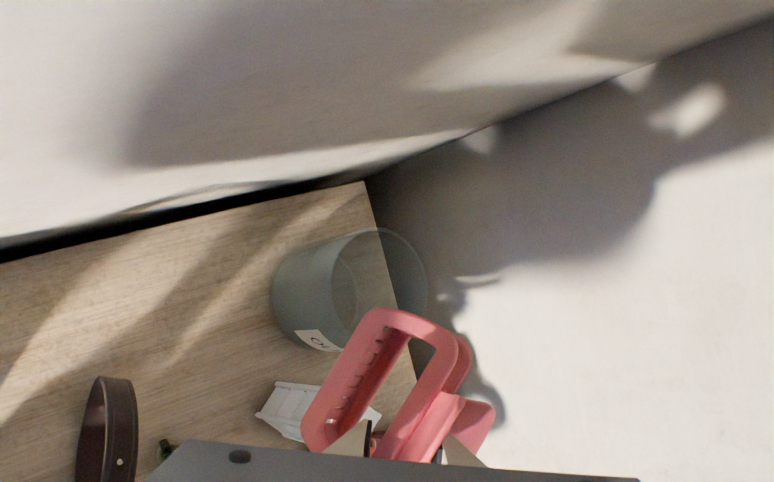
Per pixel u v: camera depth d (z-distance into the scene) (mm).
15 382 416
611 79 415
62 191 300
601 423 508
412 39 213
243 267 511
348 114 316
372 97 291
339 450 235
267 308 521
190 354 484
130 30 142
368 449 251
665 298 430
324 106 283
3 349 412
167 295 477
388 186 651
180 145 280
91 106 188
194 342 487
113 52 152
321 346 495
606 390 495
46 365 427
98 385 412
